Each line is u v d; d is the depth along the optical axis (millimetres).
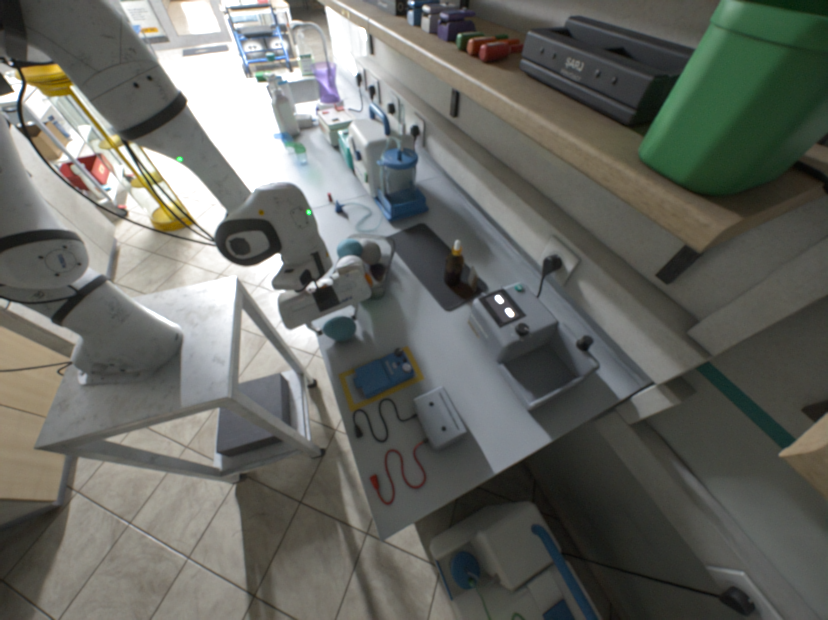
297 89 1755
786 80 177
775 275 346
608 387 617
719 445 520
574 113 339
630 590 917
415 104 1010
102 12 349
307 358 1632
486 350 667
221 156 528
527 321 600
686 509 572
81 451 637
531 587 647
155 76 391
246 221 489
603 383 622
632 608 940
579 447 911
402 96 1055
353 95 1588
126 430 628
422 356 657
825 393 373
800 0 218
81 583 1067
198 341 722
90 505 1213
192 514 1202
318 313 624
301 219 515
